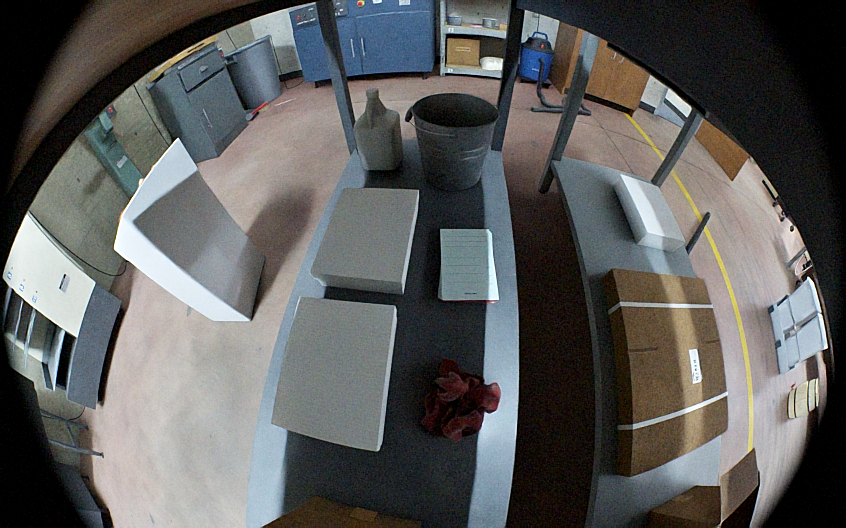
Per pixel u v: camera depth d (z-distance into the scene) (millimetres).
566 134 815
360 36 1547
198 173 541
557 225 997
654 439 338
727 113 54
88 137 426
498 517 350
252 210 1116
